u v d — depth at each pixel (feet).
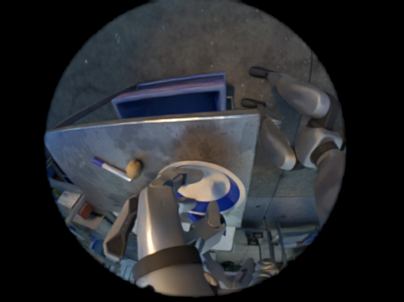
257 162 4.545
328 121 1.100
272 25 2.288
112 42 2.938
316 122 1.230
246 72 2.985
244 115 0.783
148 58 3.111
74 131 1.093
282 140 1.721
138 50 3.018
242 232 6.512
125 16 2.520
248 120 0.793
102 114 4.348
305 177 4.616
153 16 2.521
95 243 12.521
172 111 3.042
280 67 2.775
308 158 1.230
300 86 1.293
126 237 1.195
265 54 2.682
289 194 5.321
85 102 4.149
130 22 2.621
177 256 0.281
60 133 1.149
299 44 2.371
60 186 2.389
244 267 0.822
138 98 2.161
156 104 2.998
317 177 1.016
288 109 3.310
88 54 3.153
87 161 1.336
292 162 1.523
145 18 2.556
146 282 0.232
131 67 3.293
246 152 0.936
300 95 1.285
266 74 2.868
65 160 1.431
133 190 1.514
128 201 1.421
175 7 2.368
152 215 0.359
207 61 2.982
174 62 3.097
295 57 2.571
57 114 4.686
